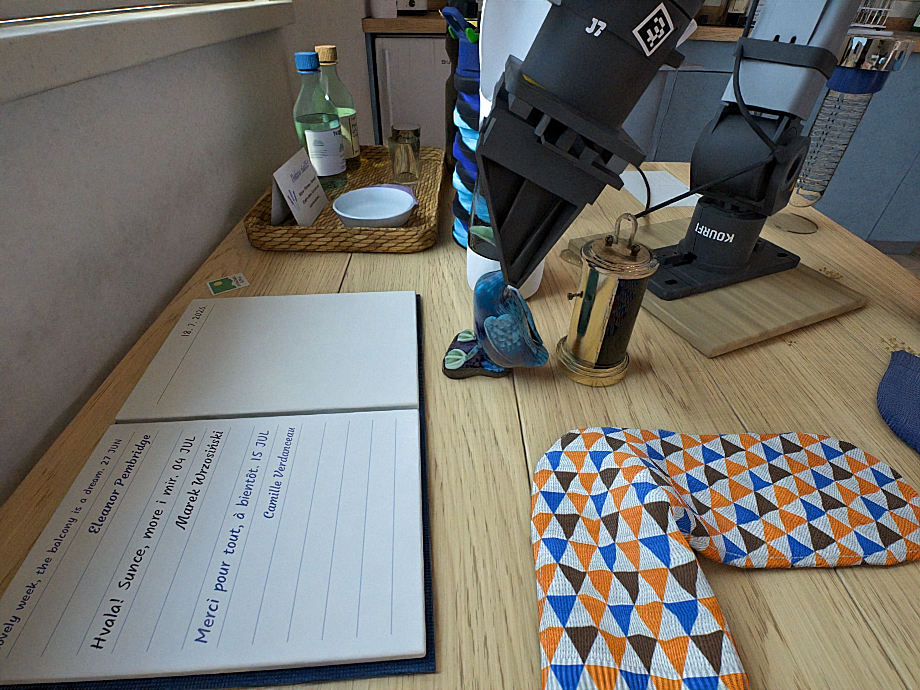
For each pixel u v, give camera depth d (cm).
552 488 26.4
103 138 36.4
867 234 201.8
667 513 21.4
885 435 30.8
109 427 29.1
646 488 22.9
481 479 27.9
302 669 19.7
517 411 32.3
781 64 33.4
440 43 151.3
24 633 19.7
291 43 80.7
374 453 27.9
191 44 44.1
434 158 73.5
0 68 24.7
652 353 37.5
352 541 23.5
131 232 40.0
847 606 22.1
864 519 24.9
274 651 19.5
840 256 51.8
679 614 20.0
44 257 31.0
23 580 21.5
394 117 166.0
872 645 20.7
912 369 35.1
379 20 145.8
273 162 73.2
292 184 51.8
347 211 54.5
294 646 19.7
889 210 194.4
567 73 20.6
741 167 36.7
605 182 22.0
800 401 33.3
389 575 22.2
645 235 52.3
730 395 33.8
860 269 49.5
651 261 29.4
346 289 44.6
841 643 20.8
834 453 28.6
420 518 24.6
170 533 23.6
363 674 19.6
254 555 22.8
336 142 60.2
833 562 23.3
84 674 18.6
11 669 18.5
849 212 194.9
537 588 22.5
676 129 172.6
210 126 53.4
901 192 189.1
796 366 36.4
